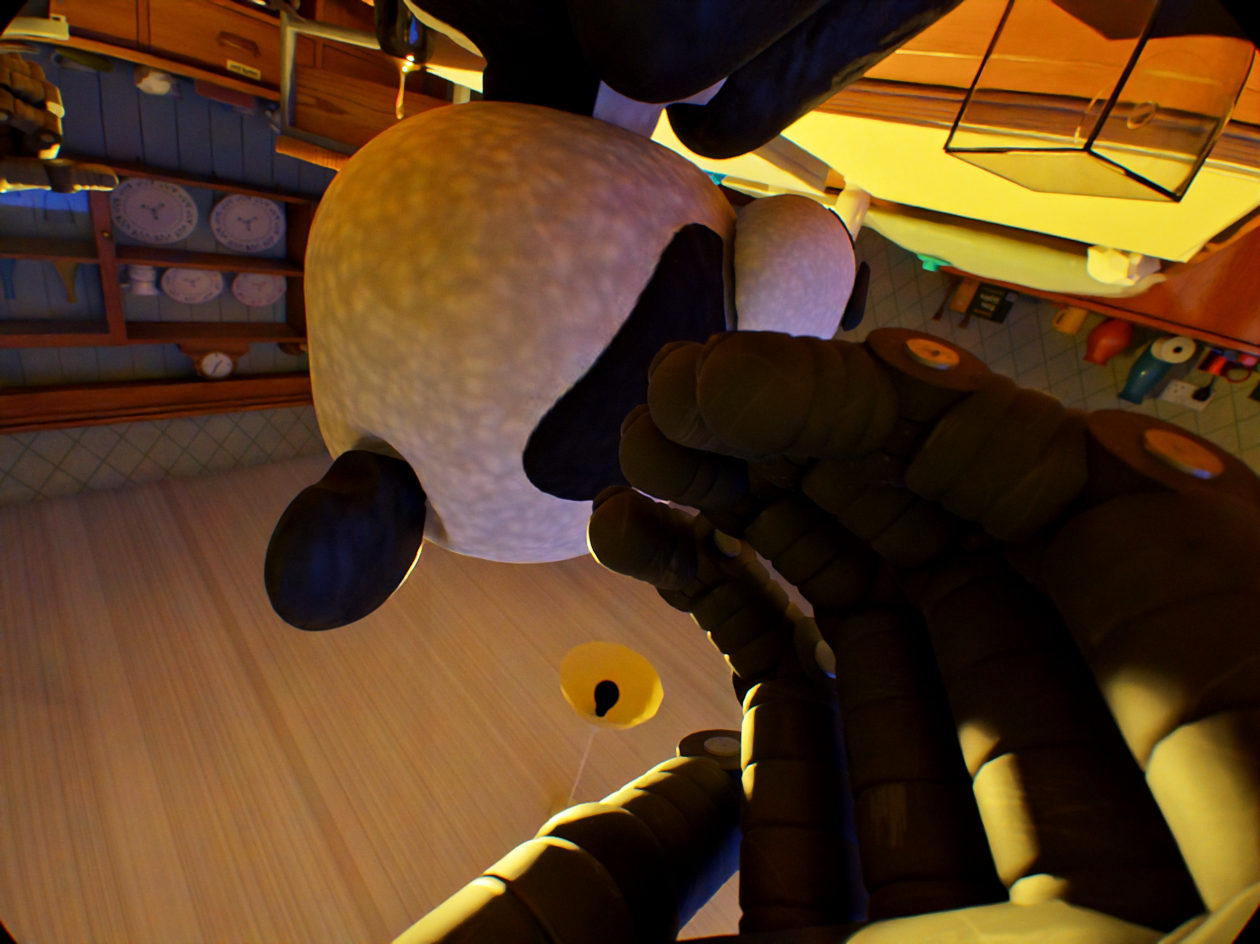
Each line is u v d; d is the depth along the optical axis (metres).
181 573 1.931
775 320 0.163
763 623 0.093
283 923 1.171
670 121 0.227
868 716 0.071
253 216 2.088
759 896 0.070
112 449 2.164
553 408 0.146
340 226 0.140
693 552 0.095
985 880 0.055
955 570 0.064
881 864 0.060
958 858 0.056
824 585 0.085
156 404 2.005
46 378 1.898
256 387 2.234
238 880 1.216
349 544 0.157
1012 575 0.059
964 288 2.370
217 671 1.641
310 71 1.236
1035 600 0.056
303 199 2.059
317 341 0.162
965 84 0.415
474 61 0.684
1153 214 0.513
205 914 1.151
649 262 0.145
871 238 2.823
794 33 0.190
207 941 1.114
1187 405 2.220
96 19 1.332
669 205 0.153
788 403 0.051
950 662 0.059
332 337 0.151
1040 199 0.587
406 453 0.164
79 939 1.056
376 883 1.277
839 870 0.070
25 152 0.354
